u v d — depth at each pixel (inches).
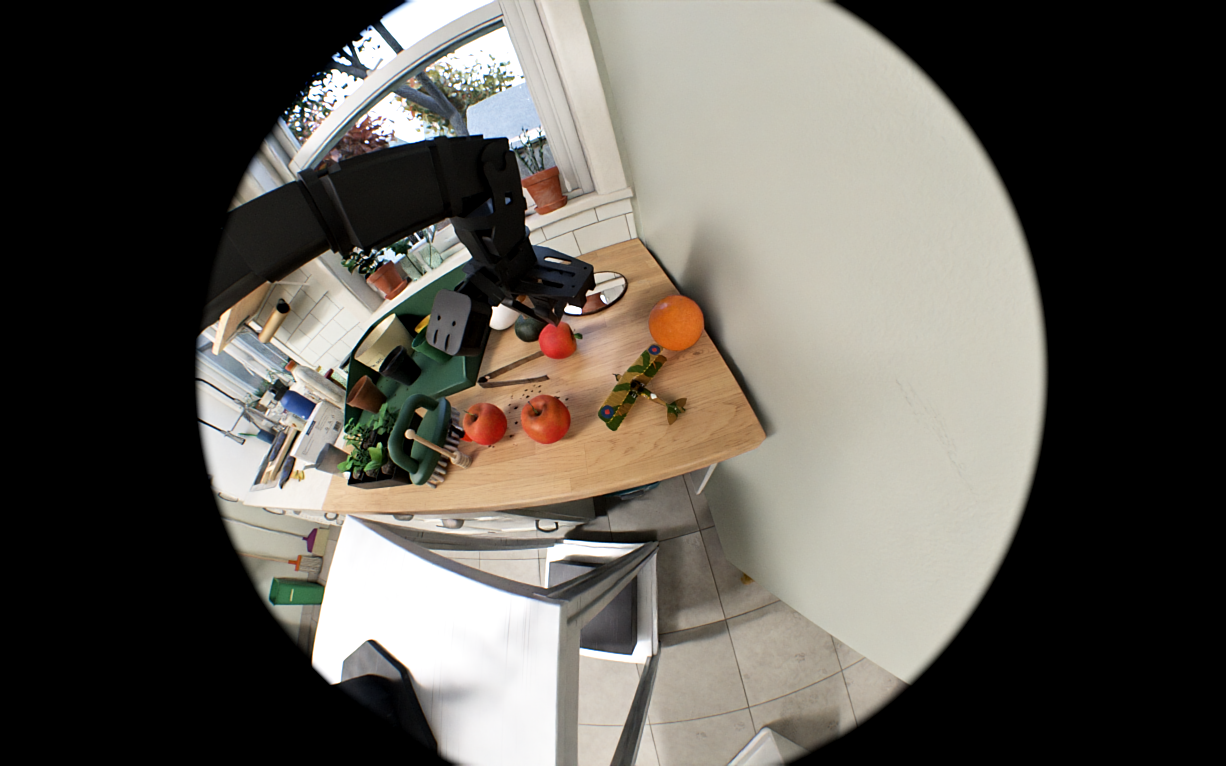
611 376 12.96
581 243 23.66
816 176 3.50
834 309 4.66
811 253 4.77
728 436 9.36
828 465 6.07
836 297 4.47
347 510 11.08
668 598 28.25
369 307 21.73
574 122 16.07
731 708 14.61
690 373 11.81
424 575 6.58
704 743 11.63
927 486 2.53
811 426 6.80
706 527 34.01
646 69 7.04
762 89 3.26
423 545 13.31
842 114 2.12
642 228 23.80
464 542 17.64
